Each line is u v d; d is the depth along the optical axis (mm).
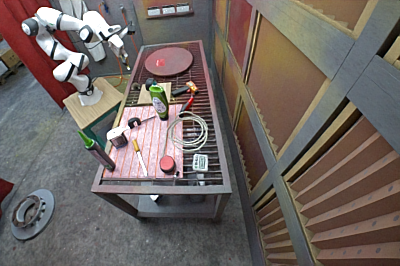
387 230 244
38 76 1805
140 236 1168
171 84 1188
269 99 758
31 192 1489
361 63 283
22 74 3288
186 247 1089
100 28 856
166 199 1161
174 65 1284
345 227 352
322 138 408
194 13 2095
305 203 519
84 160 1699
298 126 513
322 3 397
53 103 2462
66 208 1361
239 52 1151
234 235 1104
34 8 1759
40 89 2789
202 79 1187
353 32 303
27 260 1090
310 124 442
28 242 1180
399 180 243
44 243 1172
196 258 1036
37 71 1800
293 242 522
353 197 335
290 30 506
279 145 652
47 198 1401
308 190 473
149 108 1025
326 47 368
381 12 237
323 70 383
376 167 275
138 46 2440
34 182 1563
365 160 305
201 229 1159
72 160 1713
